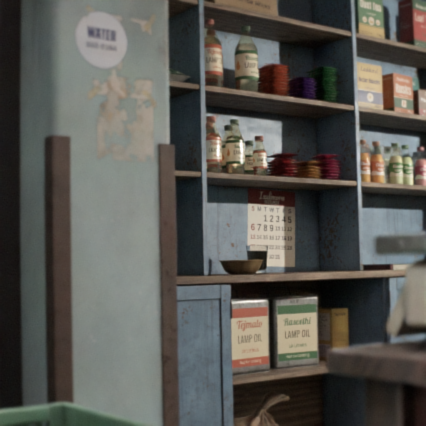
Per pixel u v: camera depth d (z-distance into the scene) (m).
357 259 3.216
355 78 3.256
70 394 1.316
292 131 3.352
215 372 2.609
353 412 3.210
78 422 1.192
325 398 3.342
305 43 3.368
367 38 3.318
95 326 1.353
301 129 3.381
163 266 1.434
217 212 3.107
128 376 1.383
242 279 2.689
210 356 2.601
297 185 3.164
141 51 1.439
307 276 2.855
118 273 1.385
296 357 2.984
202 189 2.791
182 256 2.879
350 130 3.262
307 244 3.360
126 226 1.400
